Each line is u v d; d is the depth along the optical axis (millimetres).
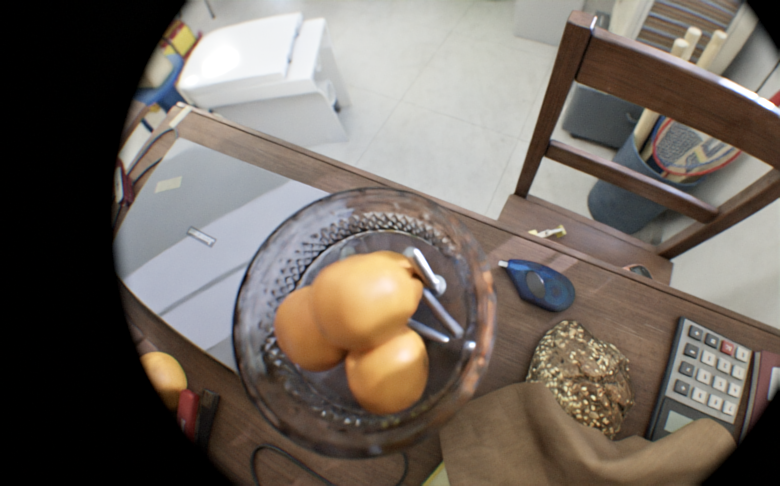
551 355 292
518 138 1380
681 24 782
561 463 225
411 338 195
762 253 597
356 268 167
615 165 549
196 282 319
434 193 1255
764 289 556
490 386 306
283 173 409
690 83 351
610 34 362
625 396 277
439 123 1410
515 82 1531
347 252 214
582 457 208
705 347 310
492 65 1582
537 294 330
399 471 271
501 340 325
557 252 367
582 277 355
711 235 551
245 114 1101
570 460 215
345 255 214
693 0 713
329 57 1218
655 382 306
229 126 449
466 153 1342
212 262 330
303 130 1245
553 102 473
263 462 267
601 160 553
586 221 738
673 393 291
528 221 716
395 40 1665
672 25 799
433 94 1487
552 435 230
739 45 746
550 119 505
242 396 293
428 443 283
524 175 670
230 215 355
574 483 224
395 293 168
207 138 436
